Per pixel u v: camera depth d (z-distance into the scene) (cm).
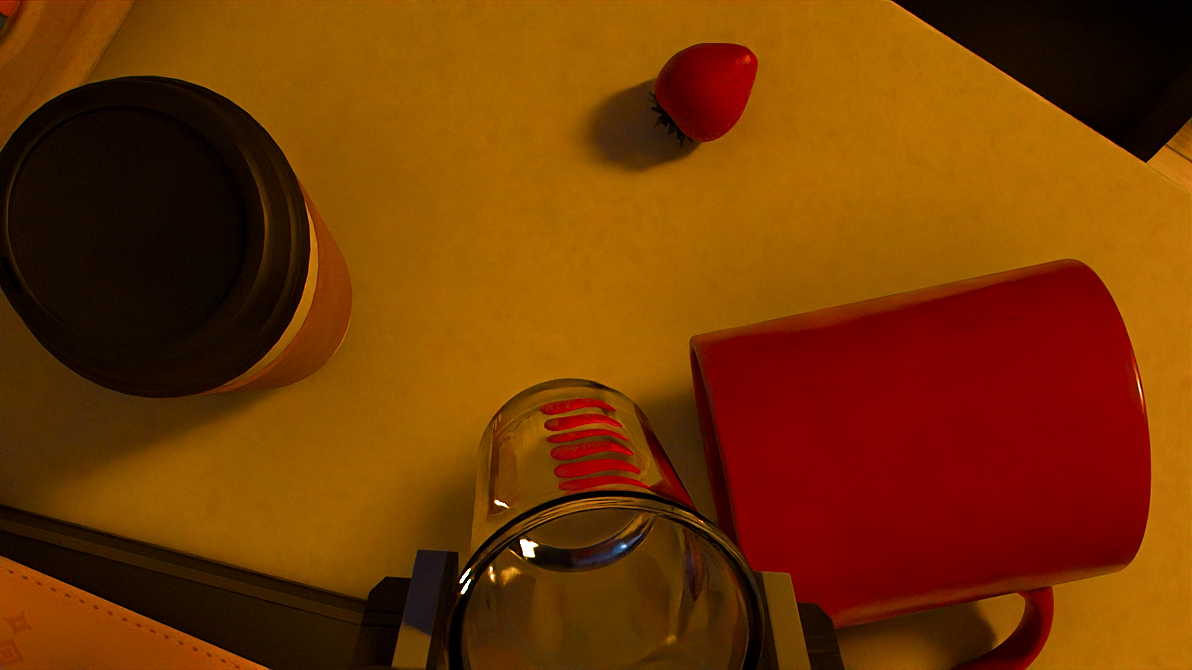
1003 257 37.4
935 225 37.3
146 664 37.7
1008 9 59.5
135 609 38.2
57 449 38.1
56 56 35.0
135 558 37.9
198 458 38.1
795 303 37.6
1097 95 59.6
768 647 20.9
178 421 38.0
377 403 37.9
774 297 37.5
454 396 37.9
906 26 36.6
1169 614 38.7
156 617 38.3
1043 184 37.1
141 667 37.8
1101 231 37.3
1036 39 59.5
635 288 37.5
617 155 37.0
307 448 38.1
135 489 38.2
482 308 37.6
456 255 37.4
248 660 38.1
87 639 37.7
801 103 36.8
